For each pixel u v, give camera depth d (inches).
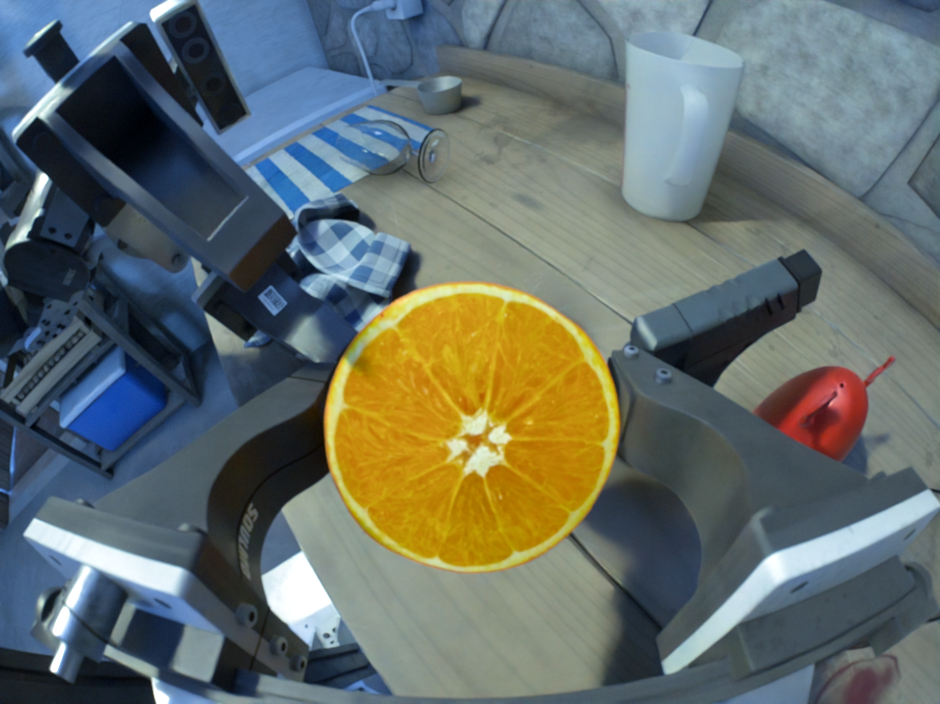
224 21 35.71
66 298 7.75
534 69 21.92
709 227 14.47
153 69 2.89
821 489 2.04
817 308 11.47
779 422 7.58
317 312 5.75
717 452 2.79
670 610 7.68
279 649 2.10
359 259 14.88
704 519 2.93
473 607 8.61
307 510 10.60
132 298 50.86
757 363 10.84
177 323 59.07
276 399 3.61
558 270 14.30
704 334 5.46
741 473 2.44
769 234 13.83
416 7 25.94
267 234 3.00
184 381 57.17
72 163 2.69
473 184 18.11
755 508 2.06
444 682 7.60
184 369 58.17
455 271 14.95
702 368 6.14
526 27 20.89
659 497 9.34
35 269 6.30
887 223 10.30
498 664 7.71
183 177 2.95
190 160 2.98
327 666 15.68
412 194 18.39
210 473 2.68
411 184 18.94
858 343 10.33
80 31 23.93
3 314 7.45
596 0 16.11
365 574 9.40
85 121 2.43
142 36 2.51
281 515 45.35
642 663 7.10
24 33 18.39
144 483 2.53
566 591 8.48
